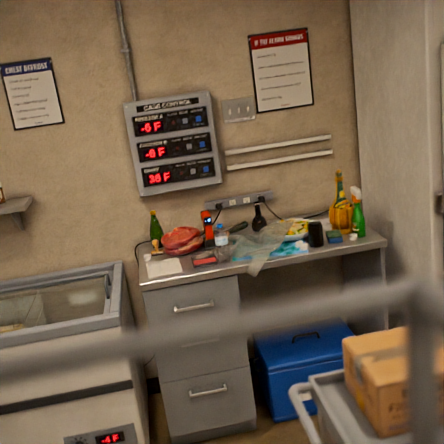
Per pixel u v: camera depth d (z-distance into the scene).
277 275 3.139
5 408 2.317
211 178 2.845
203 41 2.739
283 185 3.000
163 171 2.791
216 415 2.655
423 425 0.444
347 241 2.570
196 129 2.766
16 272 2.918
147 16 2.671
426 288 0.400
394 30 2.337
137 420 2.437
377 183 2.800
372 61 2.607
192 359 2.556
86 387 2.358
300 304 0.407
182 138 2.760
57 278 2.865
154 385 3.206
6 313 2.829
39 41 2.632
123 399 2.399
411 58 2.235
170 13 2.682
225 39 2.751
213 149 2.806
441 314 0.371
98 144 2.800
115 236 2.942
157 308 2.462
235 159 2.923
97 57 2.688
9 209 2.627
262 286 3.144
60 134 2.761
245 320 0.399
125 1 2.639
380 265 2.598
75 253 2.936
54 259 2.928
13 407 2.321
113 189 2.873
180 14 2.690
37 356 0.386
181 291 2.457
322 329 3.016
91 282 2.862
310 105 2.895
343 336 2.916
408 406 0.449
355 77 2.845
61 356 0.386
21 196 2.815
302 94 2.873
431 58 2.121
